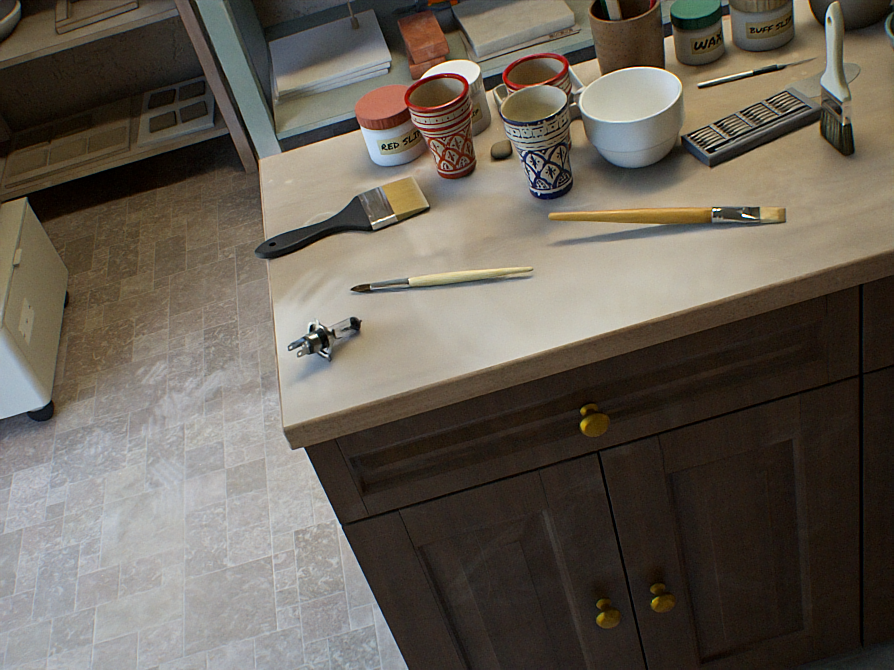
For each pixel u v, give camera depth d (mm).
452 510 1357
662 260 1252
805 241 1220
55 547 2354
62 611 2223
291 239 1432
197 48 3008
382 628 2018
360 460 1291
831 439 1387
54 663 2133
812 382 1320
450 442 1289
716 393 1306
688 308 1187
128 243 3144
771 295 1189
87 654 2131
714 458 1375
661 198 1333
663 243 1273
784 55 1494
